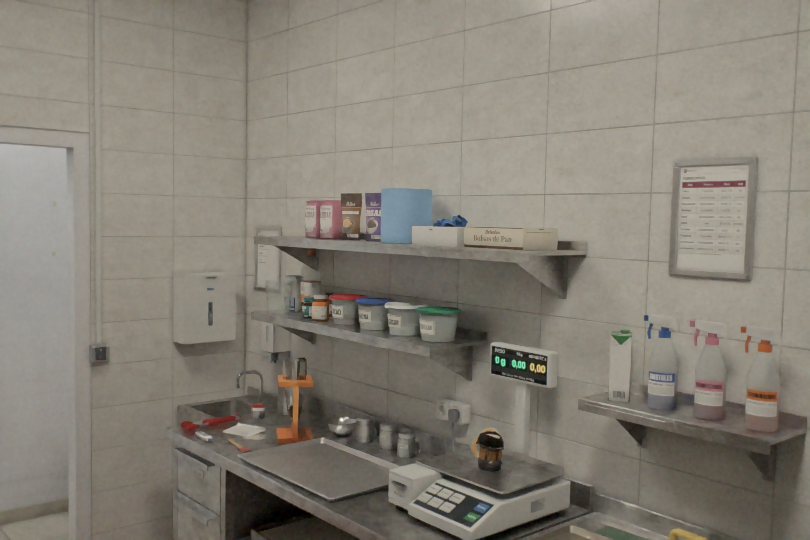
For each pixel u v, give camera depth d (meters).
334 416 3.577
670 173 2.300
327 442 3.202
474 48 2.879
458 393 2.992
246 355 4.204
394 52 3.221
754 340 2.126
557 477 2.462
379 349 3.346
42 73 3.478
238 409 4.068
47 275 4.697
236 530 3.137
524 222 2.722
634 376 2.410
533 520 2.435
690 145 2.250
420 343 2.766
